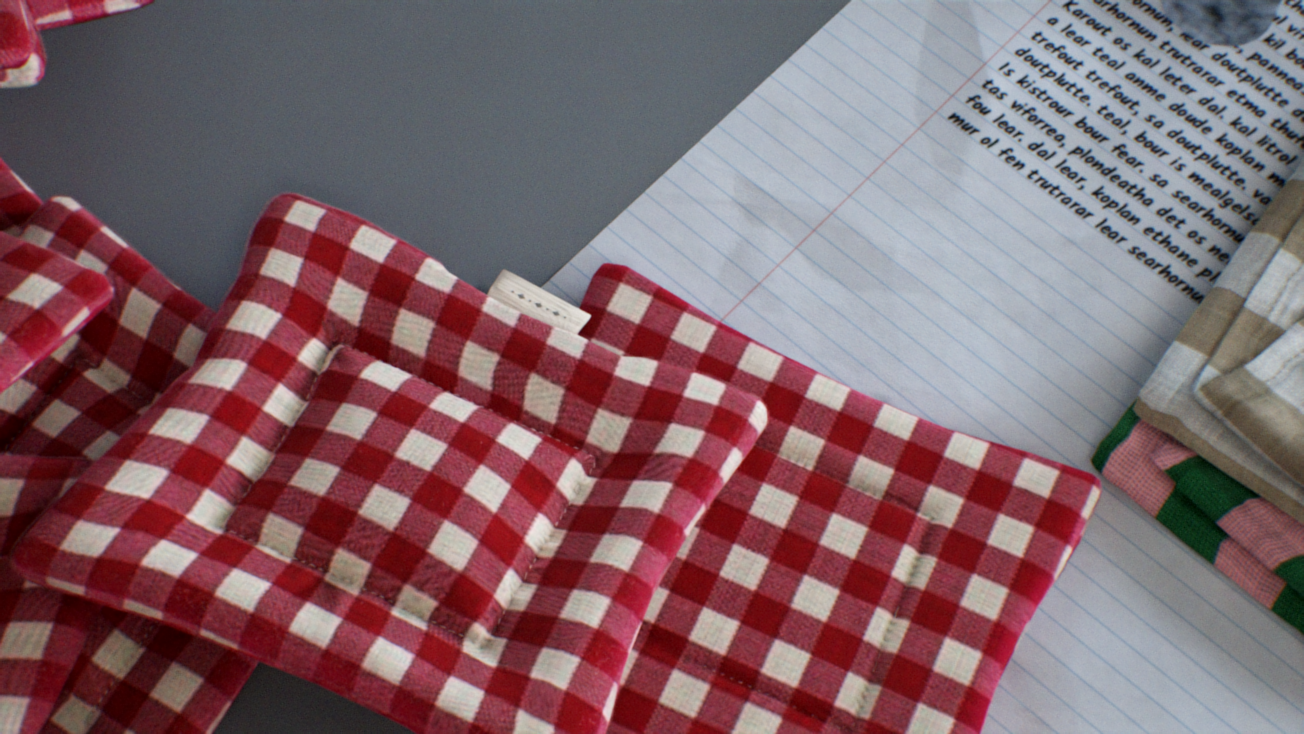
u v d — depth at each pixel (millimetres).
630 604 555
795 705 567
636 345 611
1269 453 593
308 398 586
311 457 568
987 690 571
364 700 536
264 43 670
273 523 559
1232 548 596
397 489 562
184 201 644
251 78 664
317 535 558
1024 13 682
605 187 650
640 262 638
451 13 677
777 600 578
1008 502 593
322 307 597
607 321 614
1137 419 613
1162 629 591
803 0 683
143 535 547
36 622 554
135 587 542
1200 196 653
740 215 646
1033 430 617
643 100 664
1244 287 628
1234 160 660
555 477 575
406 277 601
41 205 632
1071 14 683
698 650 572
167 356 600
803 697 567
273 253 601
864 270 639
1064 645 588
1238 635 590
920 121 663
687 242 642
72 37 669
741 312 632
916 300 635
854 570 583
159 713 558
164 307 604
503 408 589
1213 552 597
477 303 599
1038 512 592
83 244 611
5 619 555
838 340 628
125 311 604
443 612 552
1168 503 601
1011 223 648
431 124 658
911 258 641
